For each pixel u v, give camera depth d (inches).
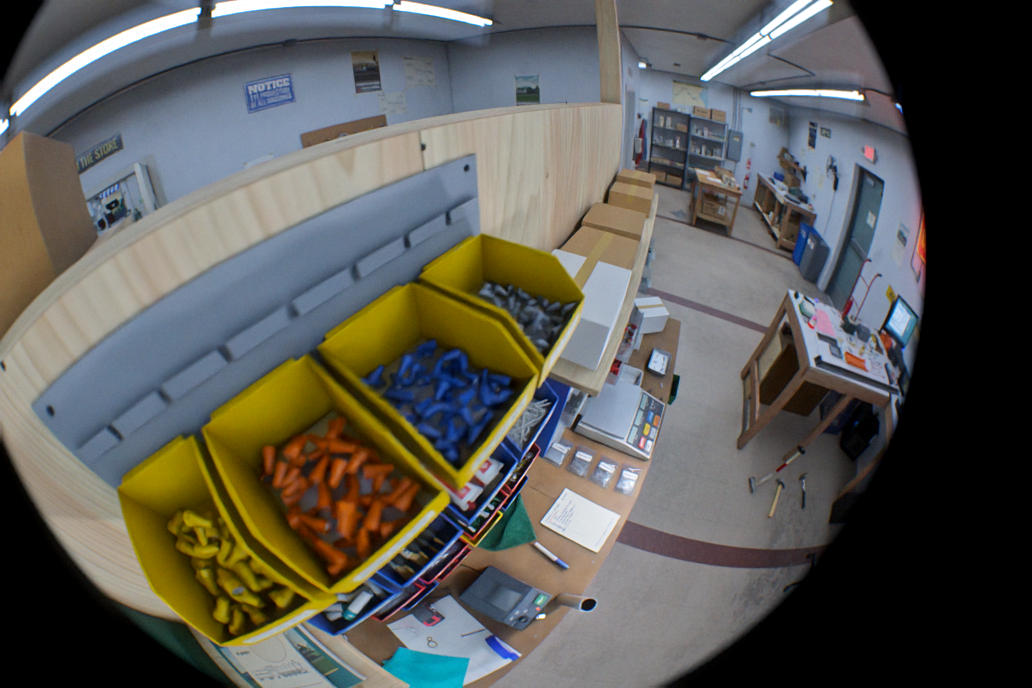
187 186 72.03
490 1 69.64
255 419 6.96
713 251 127.76
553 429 21.79
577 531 22.50
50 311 2.10
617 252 22.67
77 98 22.04
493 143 13.66
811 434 23.05
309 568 3.81
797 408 37.57
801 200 100.02
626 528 39.71
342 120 111.87
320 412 9.03
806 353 28.77
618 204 36.99
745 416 50.34
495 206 15.29
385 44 113.09
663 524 36.70
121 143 47.73
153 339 4.66
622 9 61.37
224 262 6.02
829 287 67.75
